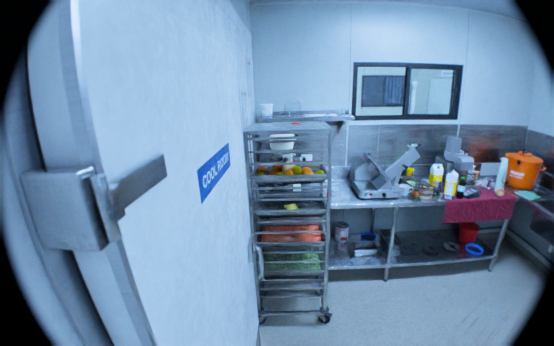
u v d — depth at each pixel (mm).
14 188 247
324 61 2422
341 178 2769
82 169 252
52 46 232
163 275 425
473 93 2470
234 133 1045
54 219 260
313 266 2004
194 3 855
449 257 2427
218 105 811
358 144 2670
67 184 246
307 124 1751
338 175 2758
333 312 2151
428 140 2639
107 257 314
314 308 2205
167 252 445
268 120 2314
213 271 713
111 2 287
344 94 2515
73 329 317
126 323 353
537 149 2431
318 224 2100
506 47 2300
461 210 2174
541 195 2142
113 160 307
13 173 242
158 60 422
